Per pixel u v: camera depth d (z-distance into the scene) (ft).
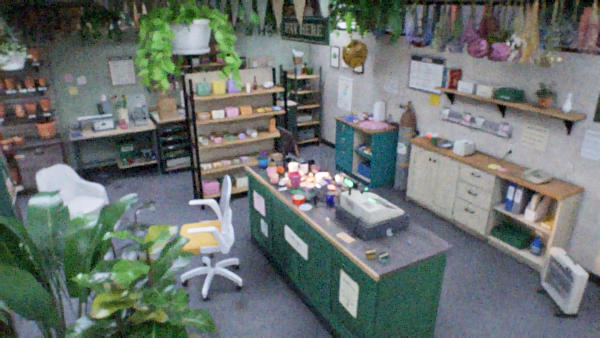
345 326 10.227
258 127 19.207
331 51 23.585
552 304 12.013
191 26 5.853
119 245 15.156
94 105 20.735
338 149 21.407
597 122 11.992
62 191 15.049
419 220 16.874
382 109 20.194
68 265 7.776
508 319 11.466
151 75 6.067
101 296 6.103
